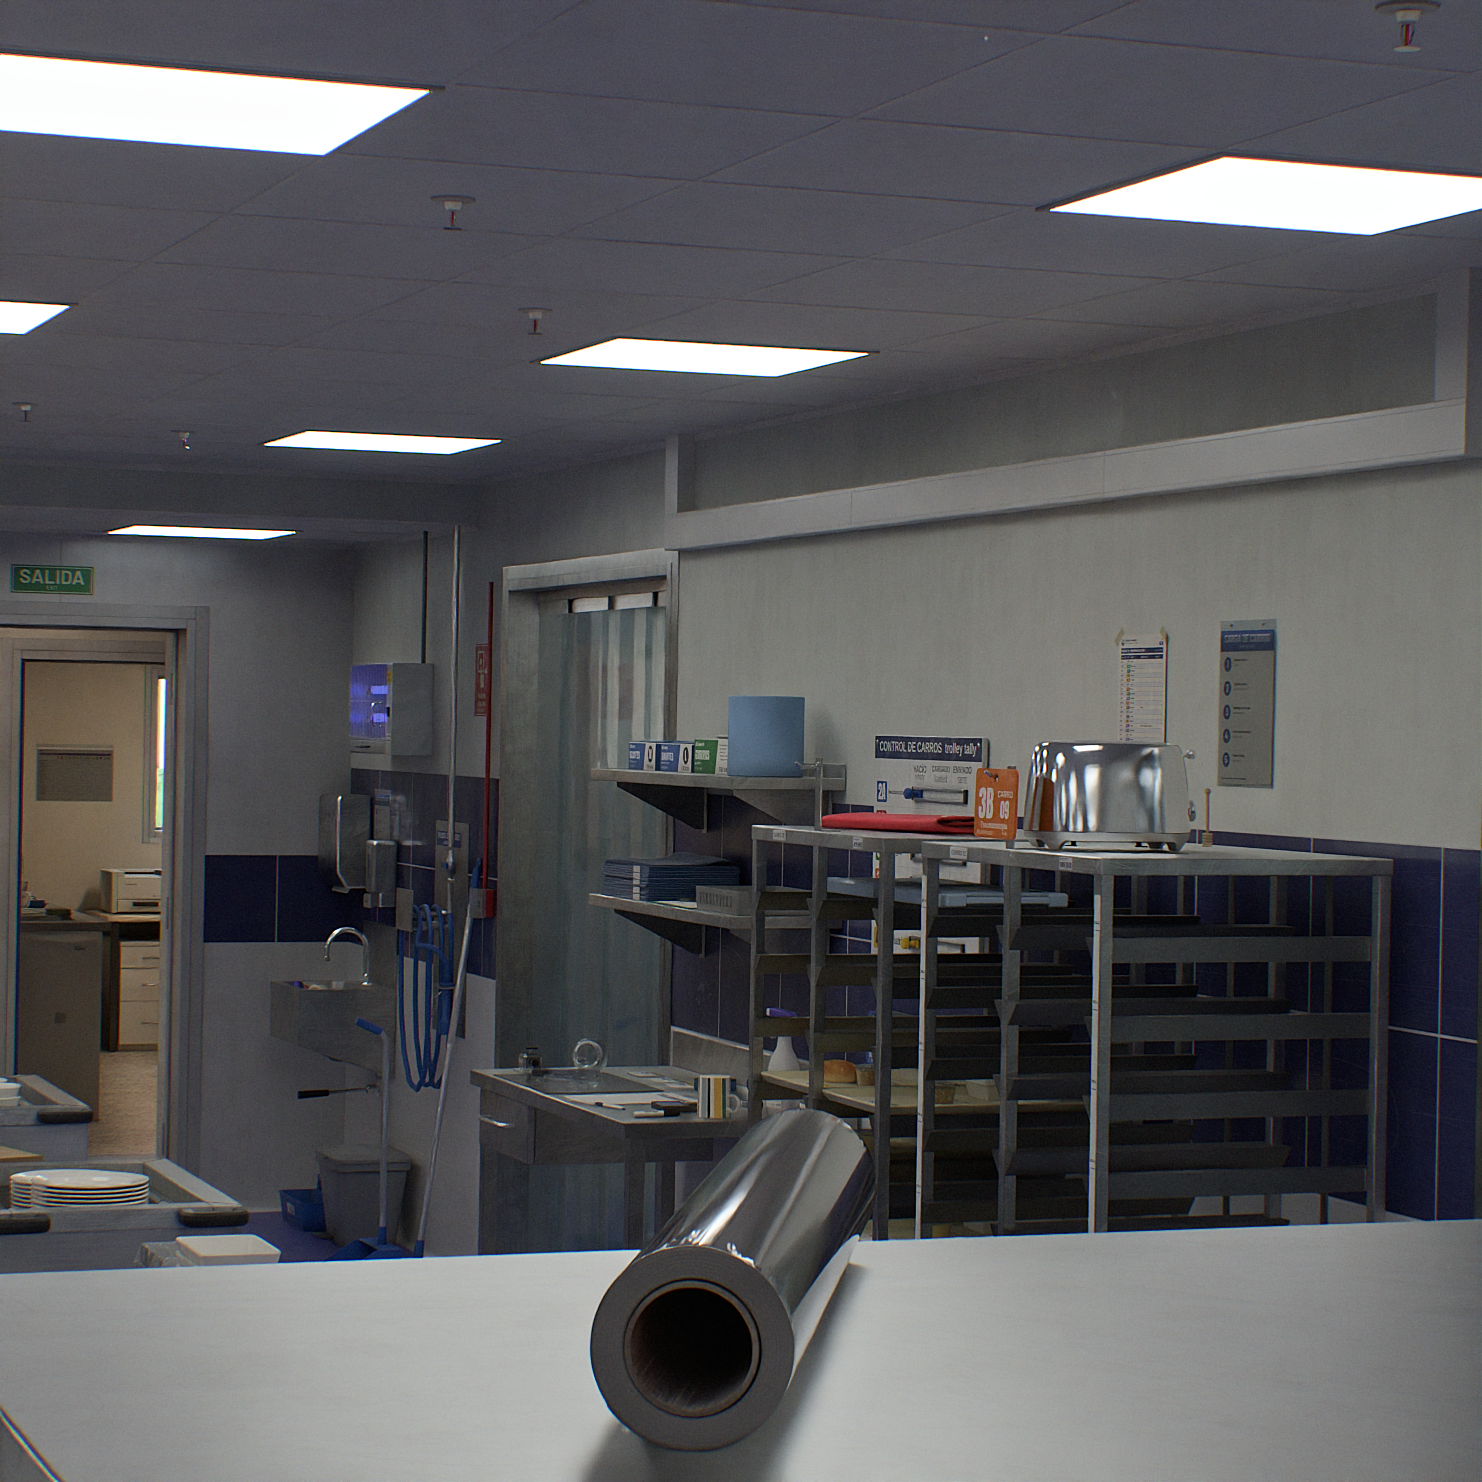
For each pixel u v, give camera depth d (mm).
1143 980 7036
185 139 4887
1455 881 6100
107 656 14637
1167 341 7131
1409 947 6237
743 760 8687
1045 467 7544
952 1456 1091
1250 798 6783
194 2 3974
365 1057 12569
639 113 4640
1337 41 4075
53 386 8696
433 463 11068
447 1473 1053
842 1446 1103
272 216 5657
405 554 12595
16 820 14512
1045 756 6328
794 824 8748
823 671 8846
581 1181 11669
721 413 9093
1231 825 6852
